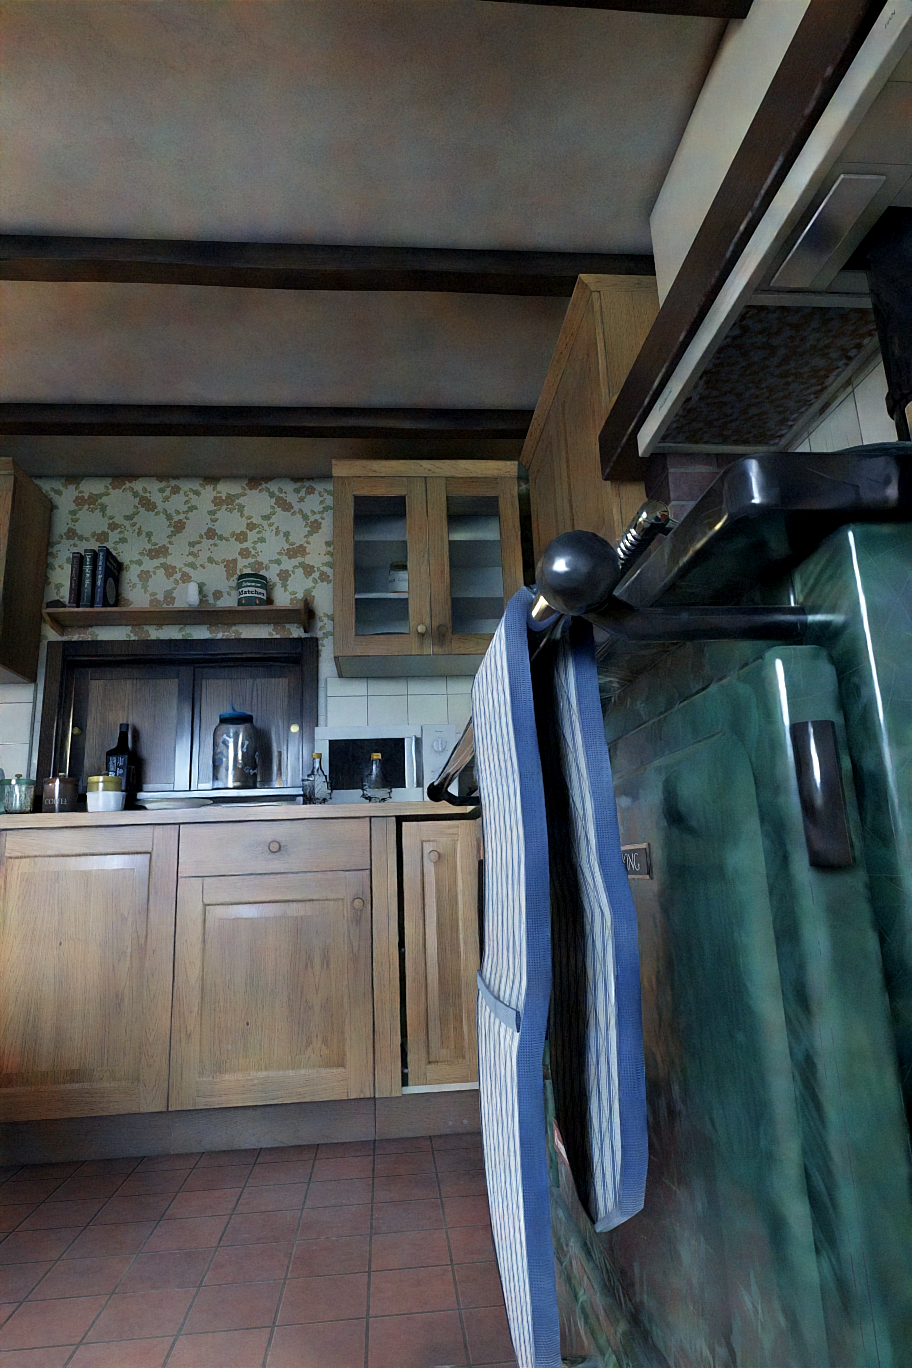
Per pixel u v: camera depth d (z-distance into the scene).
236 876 2.211
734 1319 0.384
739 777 0.374
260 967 2.160
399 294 2.178
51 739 2.815
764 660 0.359
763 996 0.352
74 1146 2.072
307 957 2.176
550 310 2.265
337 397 2.637
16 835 2.188
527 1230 0.366
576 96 1.637
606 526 1.885
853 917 0.326
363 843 2.261
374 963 2.186
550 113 1.672
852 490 0.354
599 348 1.932
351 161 1.766
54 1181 1.926
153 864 2.200
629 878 0.532
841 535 0.360
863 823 0.347
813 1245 0.323
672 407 1.454
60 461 2.964
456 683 2.999
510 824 0.458
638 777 0.515
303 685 2.938
